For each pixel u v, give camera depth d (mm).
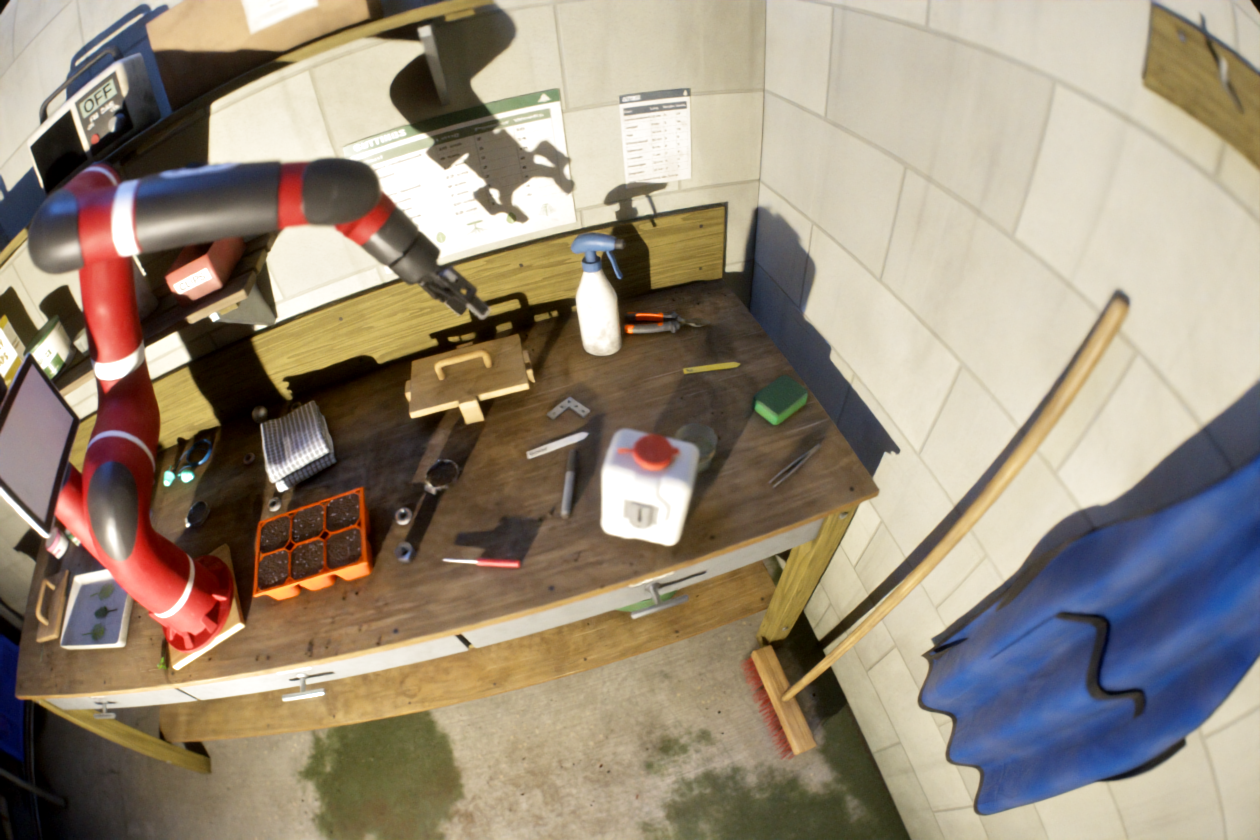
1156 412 382
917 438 868
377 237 664
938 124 573
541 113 878
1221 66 109
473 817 1245
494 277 1095
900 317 822
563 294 1185
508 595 789
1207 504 268
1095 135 346
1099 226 393
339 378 1138
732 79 923
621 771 1336
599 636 1376
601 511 878
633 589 889
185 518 897
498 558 832
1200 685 269
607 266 1165
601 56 826
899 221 740
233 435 1064
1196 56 155
